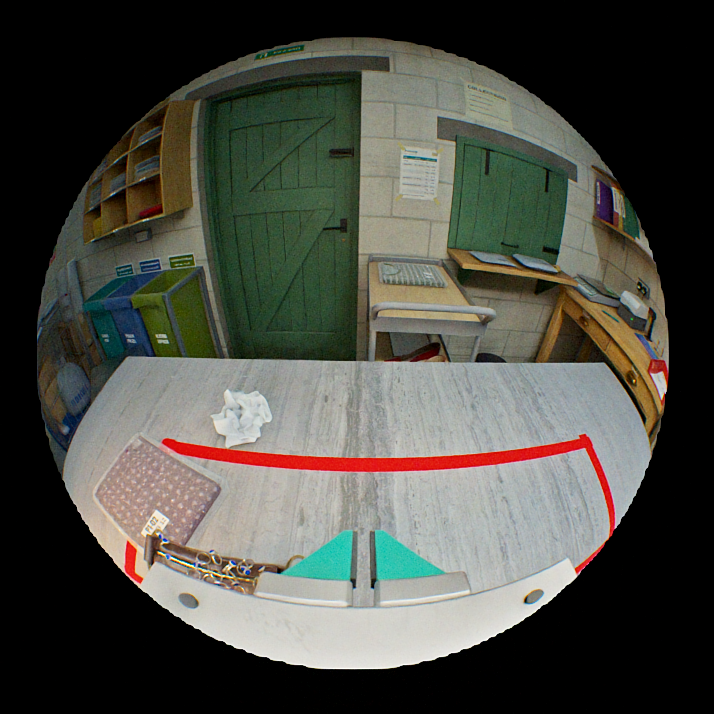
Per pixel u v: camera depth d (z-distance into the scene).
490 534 0.421
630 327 1.035
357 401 0.723
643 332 1.010
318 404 0.712
